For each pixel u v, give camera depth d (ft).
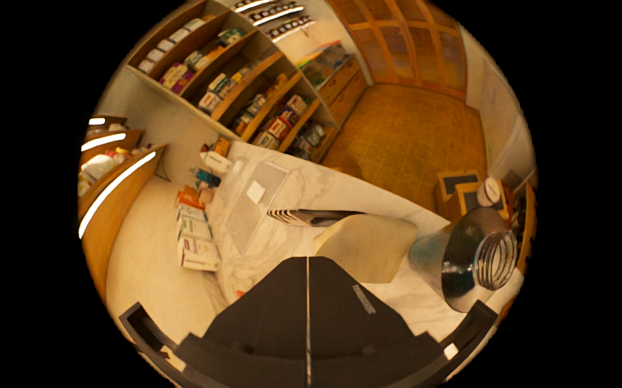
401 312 0.463
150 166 1.608
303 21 2.324
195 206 2.221
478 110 1.702
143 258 0.715
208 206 2.308
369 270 0.391
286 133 3.689
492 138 1.091
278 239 1.085
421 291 0.456
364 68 4.365
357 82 4.610
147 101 1.317
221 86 2.028
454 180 1.866
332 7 1.594
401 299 0.500
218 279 1.397
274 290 0.176
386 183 3.563
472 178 1.562
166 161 2.641
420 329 0.340
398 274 0.571
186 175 3.299
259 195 1.396
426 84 3.161
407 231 0.544
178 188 2.851
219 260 1.444
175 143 2.672
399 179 3.379
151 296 0.474
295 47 3.463
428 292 0.429
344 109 4.804
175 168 2.945
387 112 4.238
